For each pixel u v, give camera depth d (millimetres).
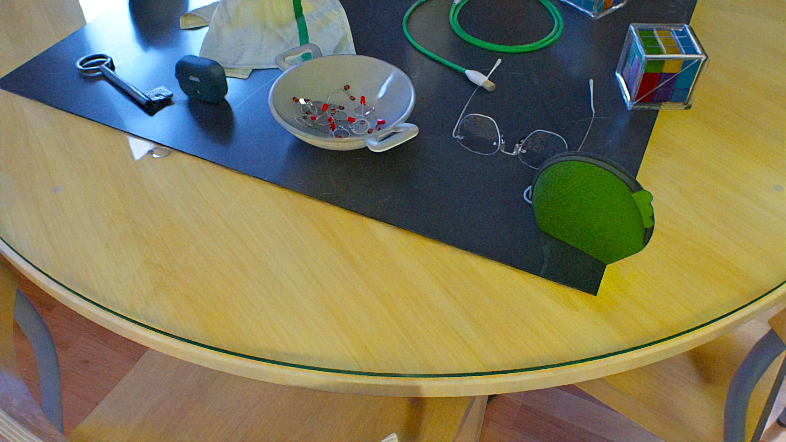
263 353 562
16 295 682
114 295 604
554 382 559
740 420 742
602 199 582
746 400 723
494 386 550
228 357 560
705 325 586
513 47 870
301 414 846
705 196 699
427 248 645
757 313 610
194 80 769
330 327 581
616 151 733
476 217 661
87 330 1478
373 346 568
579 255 628
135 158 734
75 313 1509
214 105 786
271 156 723
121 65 841
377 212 665
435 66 847
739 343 930
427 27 912
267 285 612
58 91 801
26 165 724
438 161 720
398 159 721
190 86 778
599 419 1339
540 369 554
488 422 1332
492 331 579
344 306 597
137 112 775
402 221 657
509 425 1328
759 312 611
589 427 1327
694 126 780
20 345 1451
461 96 802
